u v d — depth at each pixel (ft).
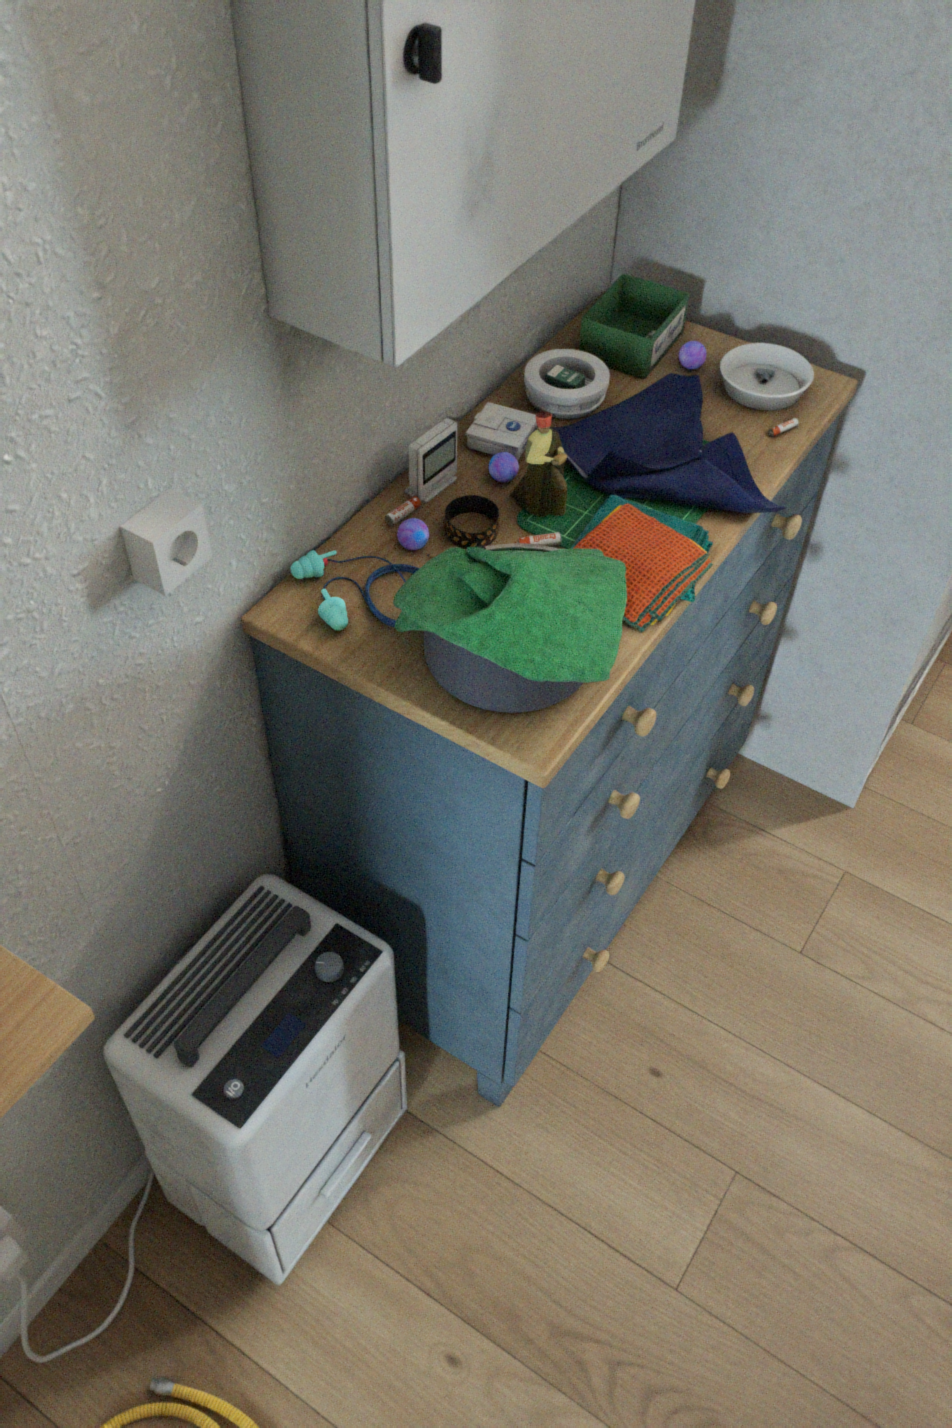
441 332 4.837
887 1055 6.349
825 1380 5.377
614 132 4.259
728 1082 6.242
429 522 4.762
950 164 4.784
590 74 3.949
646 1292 5.594
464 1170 5.937
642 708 4.777
